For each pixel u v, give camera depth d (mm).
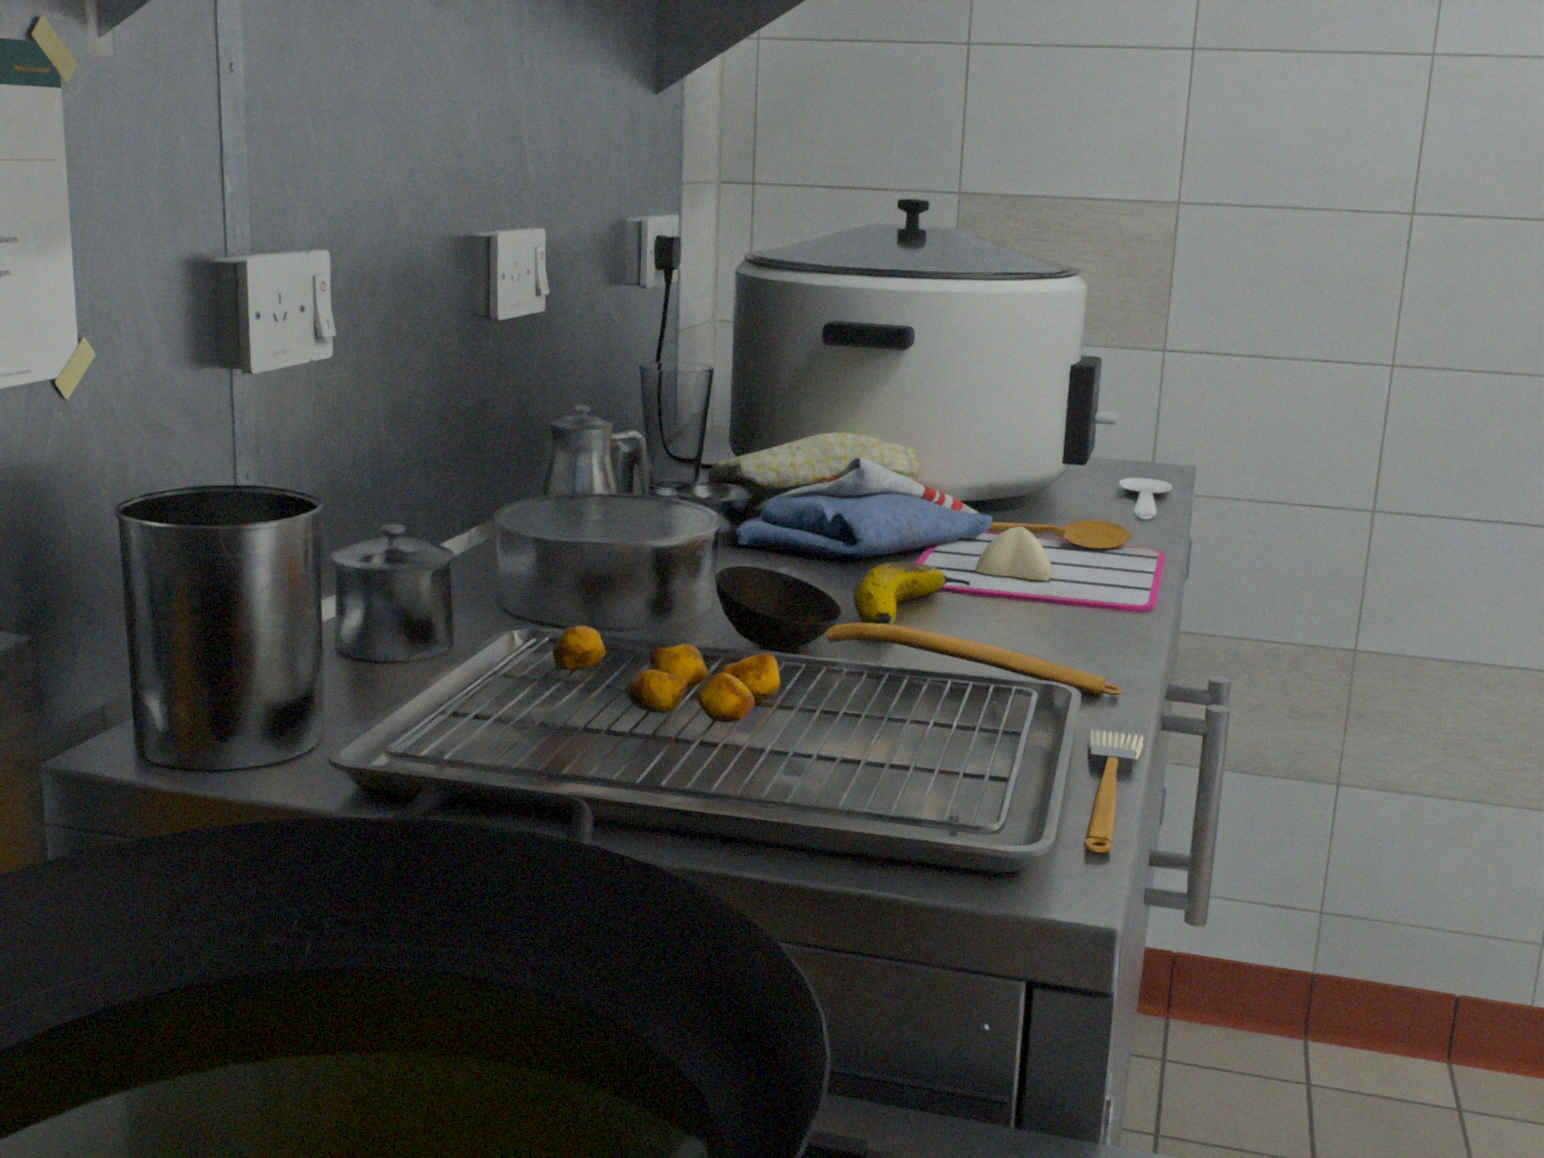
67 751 1129
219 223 1266
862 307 1878
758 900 983
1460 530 2296
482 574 1618
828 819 1061
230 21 1251
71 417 1125
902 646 1439
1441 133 2189
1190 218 2295
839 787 1115
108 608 1184
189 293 1239
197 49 1218
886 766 1087
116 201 1148
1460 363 2247
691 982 775
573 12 1877
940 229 2020
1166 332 2338
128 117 1151
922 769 1095
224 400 1296
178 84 1201
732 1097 720
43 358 1090
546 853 837
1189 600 2416
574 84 1901
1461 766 2369
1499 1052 2445
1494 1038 2442
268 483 1369
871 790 1112
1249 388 2326
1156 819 1976
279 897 839
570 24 1872
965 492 1938
